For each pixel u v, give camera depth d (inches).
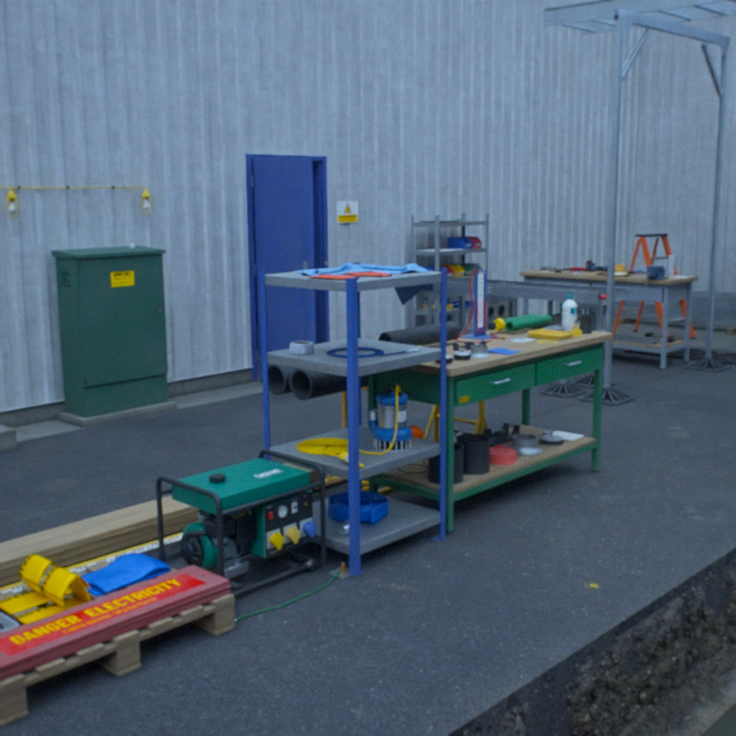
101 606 145.00
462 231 431.26
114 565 164.84
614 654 154.39
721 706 171.59
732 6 308.61
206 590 151.11
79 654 134.54
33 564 153.10
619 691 156.52
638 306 517.06
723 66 356.56
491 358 199.60
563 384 329.41
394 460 179.74
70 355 292.25
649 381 350.15
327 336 380.78
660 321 439.00
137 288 298.26
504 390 204.66
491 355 202.82
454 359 197.83
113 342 294.26
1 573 164.42
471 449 206.83
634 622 159.05
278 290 338.88
